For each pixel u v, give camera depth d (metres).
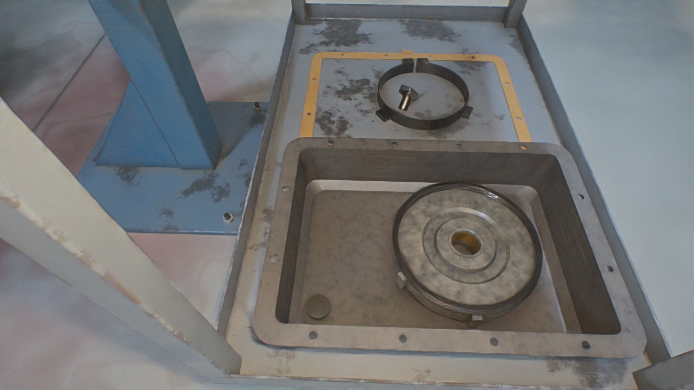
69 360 0.642
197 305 0.697
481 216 0.575
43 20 1.272
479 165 0.610
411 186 0.647
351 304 0.534
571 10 1.300
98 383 0.621
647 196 0.839
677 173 0.877
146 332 0.309
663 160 0.900
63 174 0.188
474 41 0.919
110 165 0.874
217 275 0.731
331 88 0.816
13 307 0.695
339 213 0.623
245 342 0.507
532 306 0.531
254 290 0.550
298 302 0.532
